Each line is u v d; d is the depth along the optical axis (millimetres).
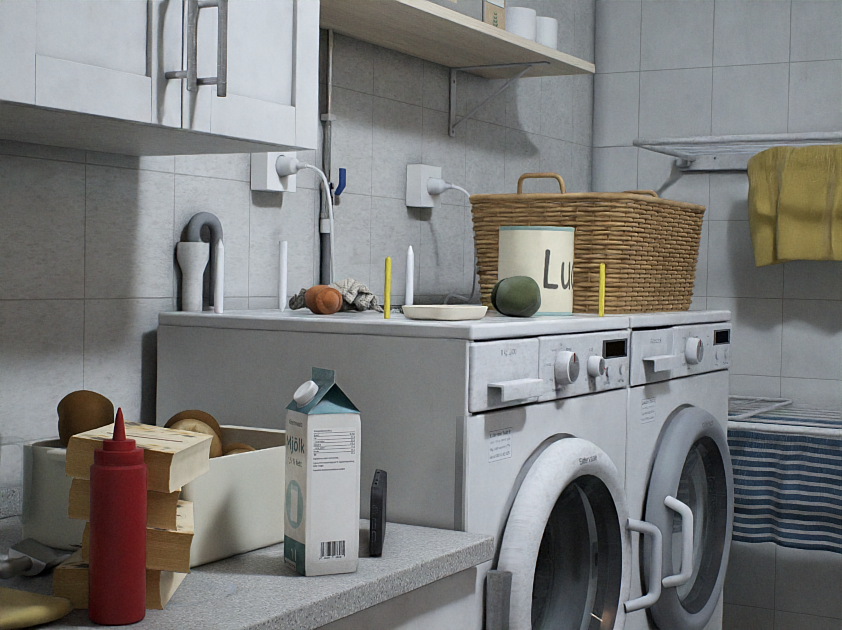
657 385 2466
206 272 2227
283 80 1849
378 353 1880
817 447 2991
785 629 3426
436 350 1834
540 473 1954
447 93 2933
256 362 1984
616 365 2271
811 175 3156
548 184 3415
